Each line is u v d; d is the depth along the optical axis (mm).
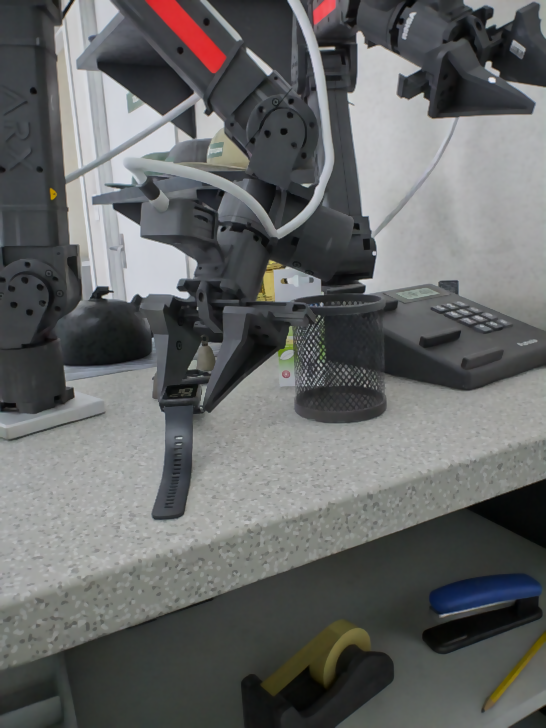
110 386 678
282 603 762
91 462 464
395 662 653
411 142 997
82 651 696
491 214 880
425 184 984
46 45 500
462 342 648
